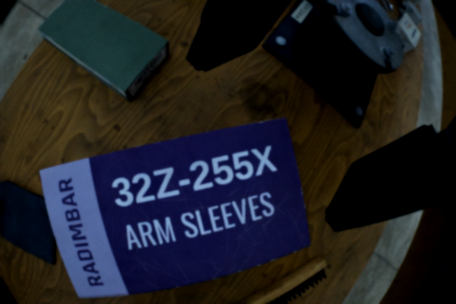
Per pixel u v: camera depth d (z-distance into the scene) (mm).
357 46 266
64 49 246
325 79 357
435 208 257
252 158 225
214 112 324
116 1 306
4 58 934
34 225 241
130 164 200
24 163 255
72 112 281
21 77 260
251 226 218
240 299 307
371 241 368
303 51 354
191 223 207
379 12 296
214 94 327
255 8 54
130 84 264
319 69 357
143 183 201
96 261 183
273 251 221
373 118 391
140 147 204
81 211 185
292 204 229
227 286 305
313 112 359
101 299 262
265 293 297
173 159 209
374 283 1374
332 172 357
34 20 1003
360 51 270
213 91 327
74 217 183
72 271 175
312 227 341
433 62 1914
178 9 328
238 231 215
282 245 223
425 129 51
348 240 355
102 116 291
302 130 351
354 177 72
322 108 364
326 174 354
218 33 56
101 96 292
